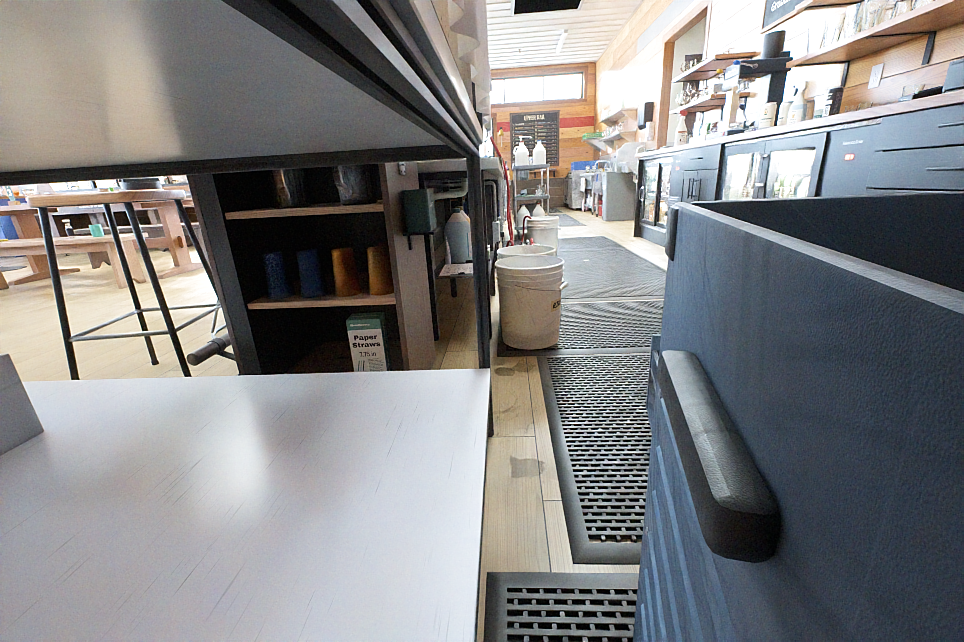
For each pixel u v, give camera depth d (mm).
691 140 4046
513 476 1057
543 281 1689
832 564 106
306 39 158
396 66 209
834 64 2561
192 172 1016
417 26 238
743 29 3571
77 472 803
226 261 1245
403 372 1154
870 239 317
